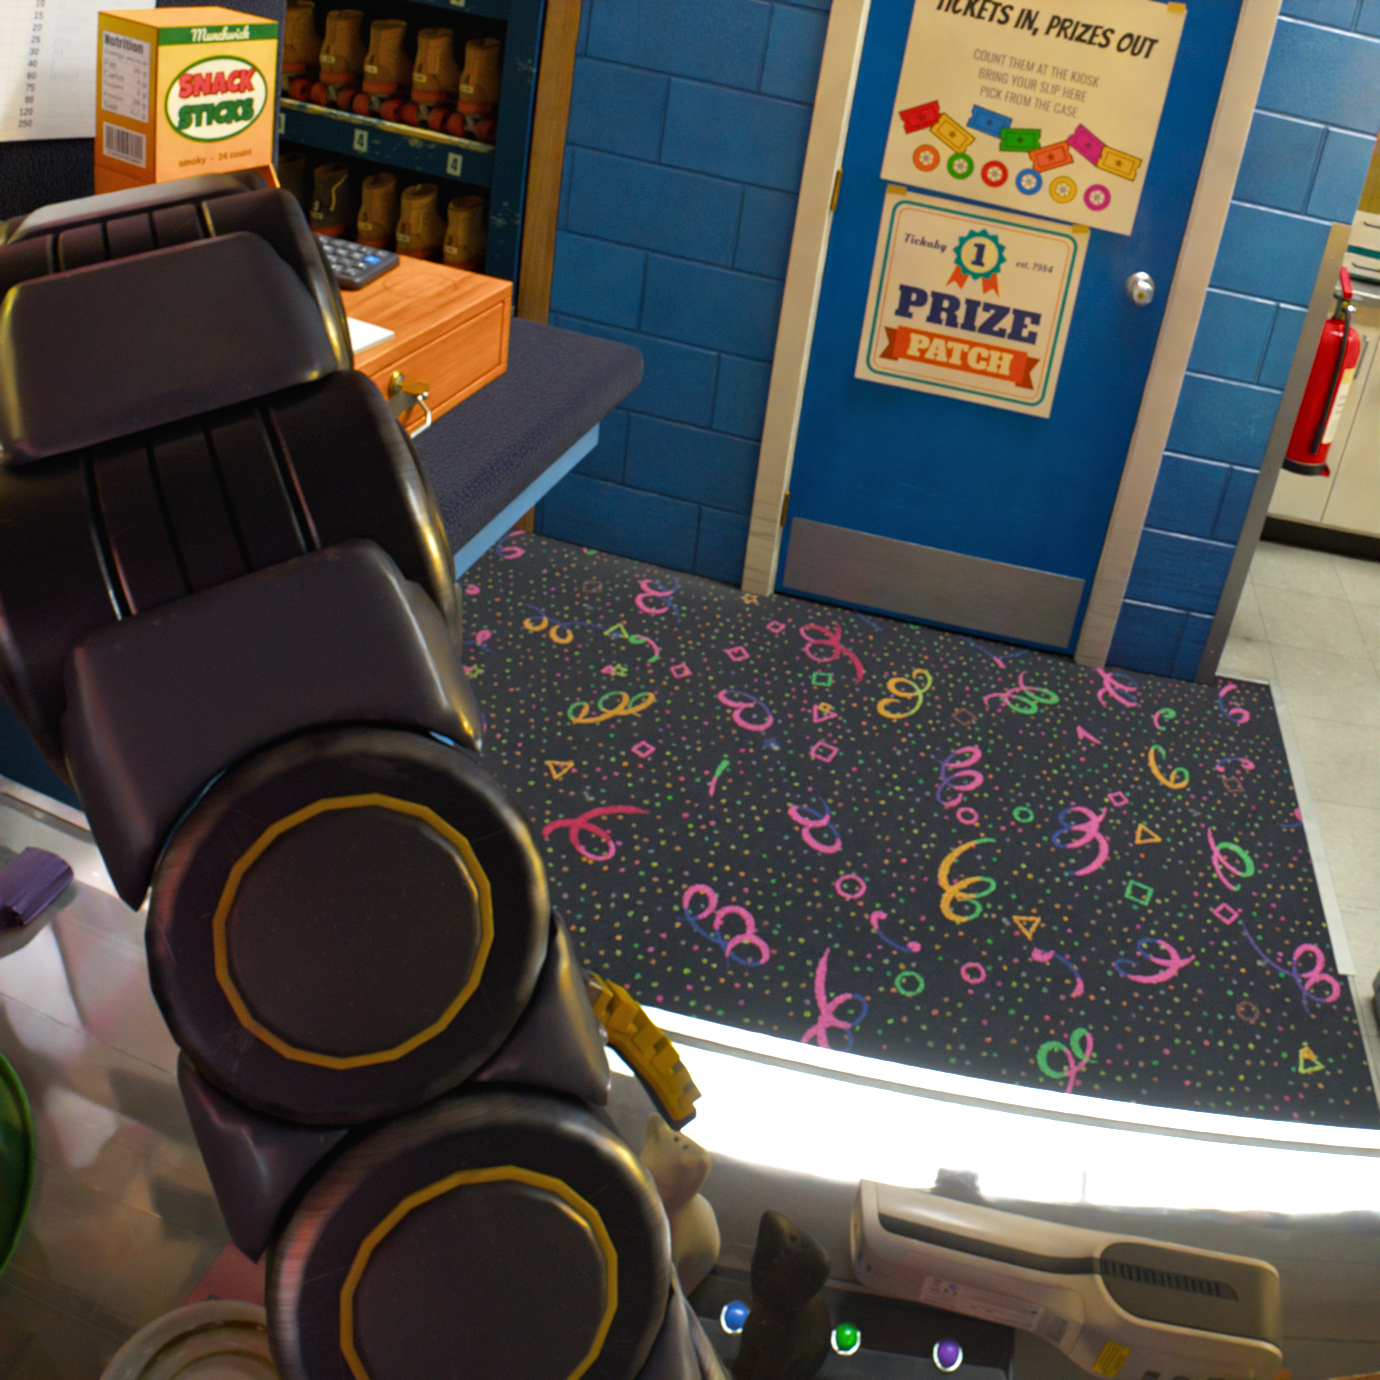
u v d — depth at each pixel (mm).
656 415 2465
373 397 162
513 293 2400
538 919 140
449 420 1014
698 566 2560
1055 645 2583
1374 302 3155
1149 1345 402
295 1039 114
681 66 2265
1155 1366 401
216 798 122
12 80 876
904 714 2260
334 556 144
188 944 112
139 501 133
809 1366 389
